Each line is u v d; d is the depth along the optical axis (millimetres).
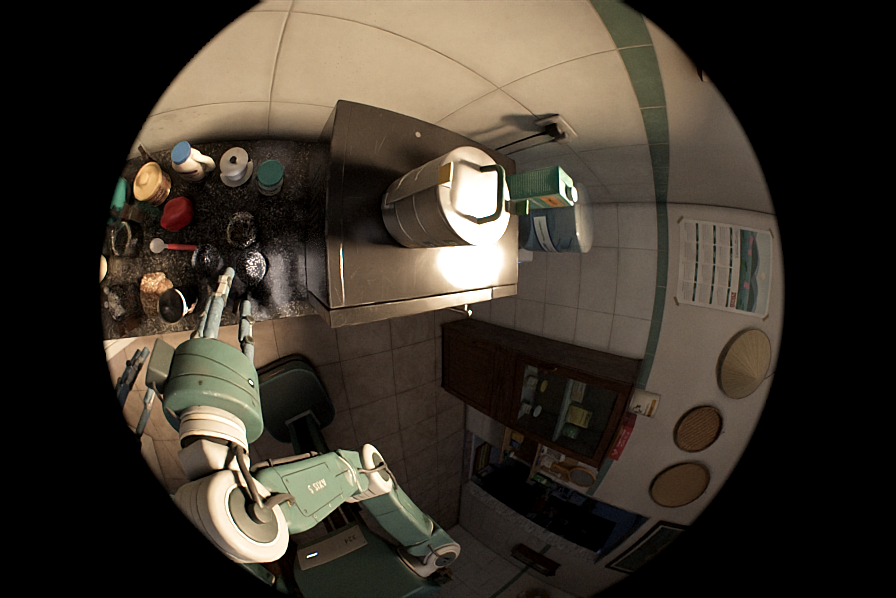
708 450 523
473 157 267
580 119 399
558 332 1491
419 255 423
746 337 446
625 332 1118
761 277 374
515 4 128
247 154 350
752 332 416
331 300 331
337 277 333
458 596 1226
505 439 1702
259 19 80
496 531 2039
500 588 1302
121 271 175
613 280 1164
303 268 541
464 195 264
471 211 274
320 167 352
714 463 439
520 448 1765
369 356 1582
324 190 317
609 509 2271
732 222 508
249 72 178
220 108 227
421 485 2067
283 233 495
